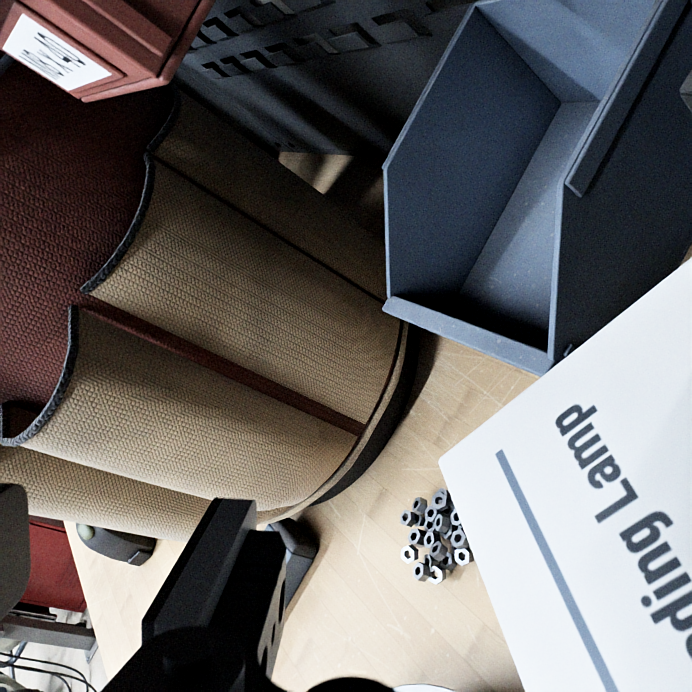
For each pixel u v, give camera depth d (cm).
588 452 15.2
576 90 31.4
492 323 30.4
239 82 62.0
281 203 37.3
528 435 16.6
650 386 14.7
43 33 14.5
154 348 32.1
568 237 21.3
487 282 31.8
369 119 53.1
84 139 29.7
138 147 31.9
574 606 13.9
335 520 44.8
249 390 35.5
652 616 12.7
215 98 72.1
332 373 37.8
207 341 33.5
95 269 30.2
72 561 260.4
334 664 39.4
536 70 31.6
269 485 36.0
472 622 33.8
